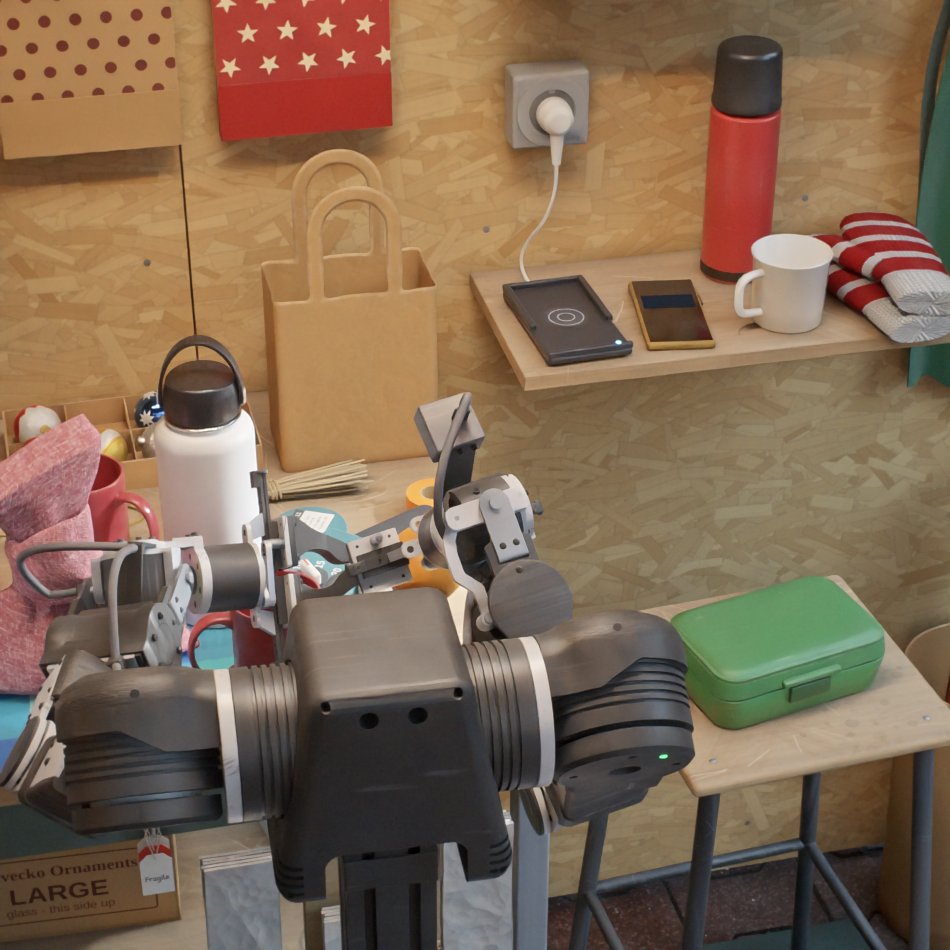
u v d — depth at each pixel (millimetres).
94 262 2173
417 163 2198
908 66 2272
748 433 2481
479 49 2147
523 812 1884
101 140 2068
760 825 2828
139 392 2265
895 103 2292
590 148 2236
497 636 1562
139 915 2110
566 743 1313
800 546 2589
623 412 2424
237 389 1812
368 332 2076
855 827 2873
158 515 2071
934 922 2730
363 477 2118
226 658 1861
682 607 2309
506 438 2405
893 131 2310
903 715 2141
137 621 1565
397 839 1286
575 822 1462
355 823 1273
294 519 1712
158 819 1241
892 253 2197
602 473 2462
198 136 2127
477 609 1580
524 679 1287
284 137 2149
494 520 1539
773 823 2832
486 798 1283
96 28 2009
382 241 2134
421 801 1274
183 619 1635
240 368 2278
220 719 1256
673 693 1309
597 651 1297
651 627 1311
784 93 2254
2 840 1767
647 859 2813
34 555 1742
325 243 2222
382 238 2132
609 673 1291
